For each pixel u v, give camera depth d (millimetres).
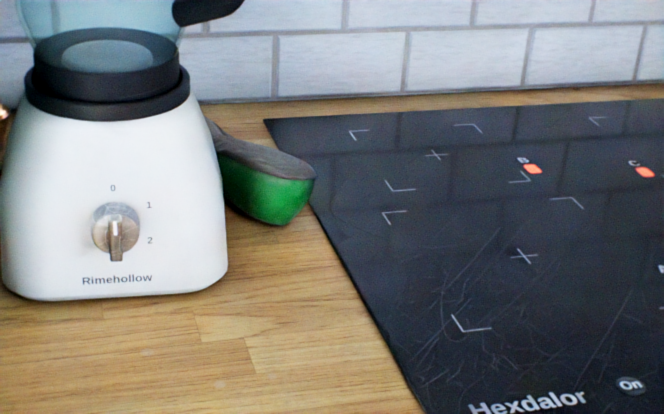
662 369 691
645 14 1175
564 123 1082
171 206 699
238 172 825
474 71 1148
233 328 710
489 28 1130
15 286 710
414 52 1115
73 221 689
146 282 720
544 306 754
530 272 797
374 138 1015
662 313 755
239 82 1074
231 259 794
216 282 762
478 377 670
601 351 706
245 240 822
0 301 722
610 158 1007
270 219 827
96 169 684
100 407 625
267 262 793
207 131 769
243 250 808
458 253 817
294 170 823
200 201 708
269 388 652
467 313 739
